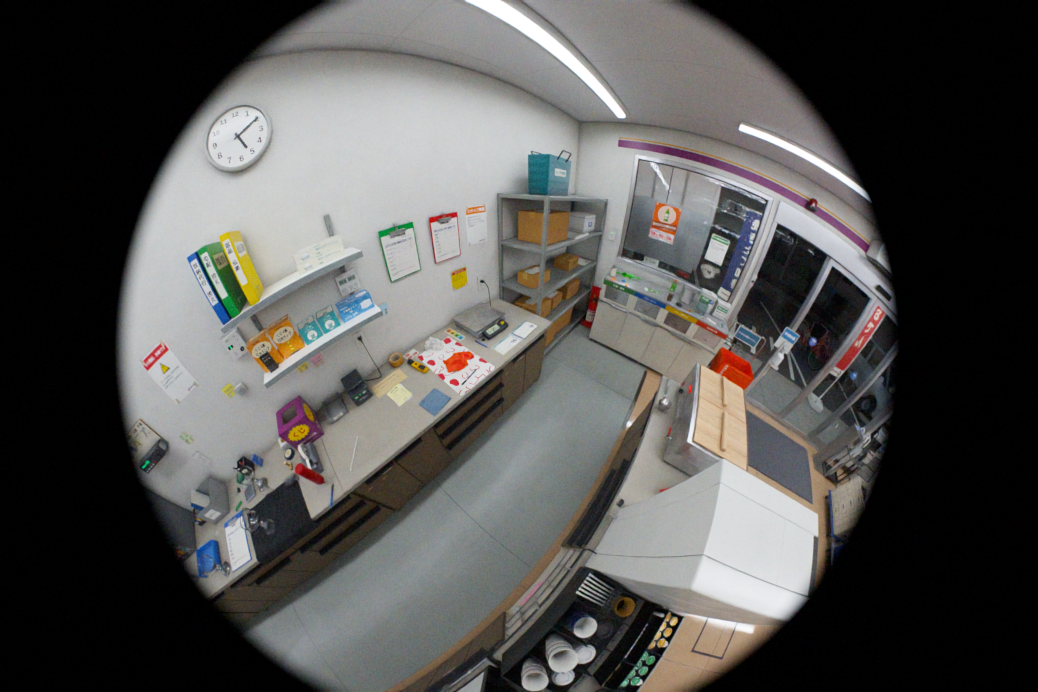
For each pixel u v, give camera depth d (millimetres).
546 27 304
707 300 1642
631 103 916
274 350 650
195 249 260
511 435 1822
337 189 687
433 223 1192
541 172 1304
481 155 1165
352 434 979
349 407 1109
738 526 181
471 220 1416
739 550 148
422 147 870
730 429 679
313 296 841
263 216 474
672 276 2048
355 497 849
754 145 602
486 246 1657
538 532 1211
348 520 850
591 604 396
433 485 1466
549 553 1089
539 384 2250
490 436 1814
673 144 1210
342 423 1022
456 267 1532
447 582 918
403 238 1095
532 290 1867
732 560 141
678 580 172
